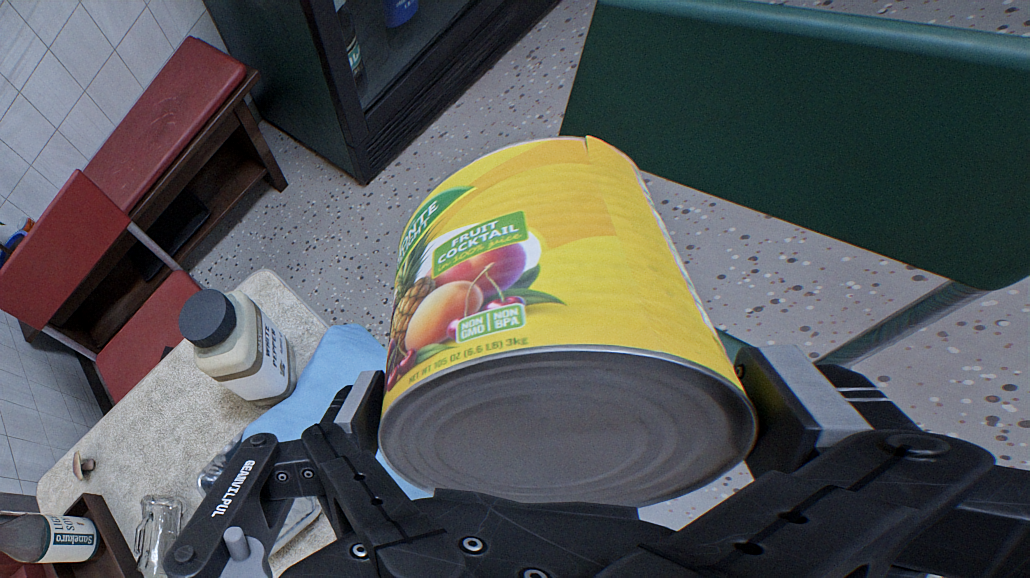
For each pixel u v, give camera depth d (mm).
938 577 669
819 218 388
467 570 74
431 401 116
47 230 944
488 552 77
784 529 58
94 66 1377
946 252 341
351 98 1126
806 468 69
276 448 129
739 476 807
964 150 301
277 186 1569
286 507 135
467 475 135
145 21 1347
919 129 310
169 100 1353
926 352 724
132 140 1418
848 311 781
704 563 58
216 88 1235
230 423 623
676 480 109
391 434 132
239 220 1685
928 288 738
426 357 115
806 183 379
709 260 901
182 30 1406
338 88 1090
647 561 59
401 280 156
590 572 68
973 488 61
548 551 73
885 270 769
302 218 1517
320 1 924
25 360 1544
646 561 59
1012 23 755
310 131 1428
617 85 442
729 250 888
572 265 104
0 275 974
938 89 292
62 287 1051
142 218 1445
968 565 64
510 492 134
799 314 814
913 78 297
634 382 91
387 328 1252
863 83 316
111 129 1536
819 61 325
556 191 122
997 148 290
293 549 527
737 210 896
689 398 91
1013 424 664
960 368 702
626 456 108
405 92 1182
